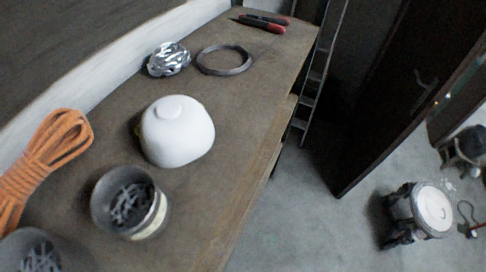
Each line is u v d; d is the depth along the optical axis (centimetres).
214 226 23.9
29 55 21.5
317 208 138.0
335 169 157.9
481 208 131.5
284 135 113.5
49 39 23.4
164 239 22.5
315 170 157.0
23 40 19.9
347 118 193.6
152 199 23.1
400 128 81.3
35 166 21.4
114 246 21.3
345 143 174.4
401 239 100.7
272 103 37.3
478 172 144.9
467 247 111.9
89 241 21.2
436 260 109.5
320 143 173.4
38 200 23.4
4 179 18.6
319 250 120.1
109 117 33.9
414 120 71.4
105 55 34.3
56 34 24.1
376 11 127.6
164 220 23.1
